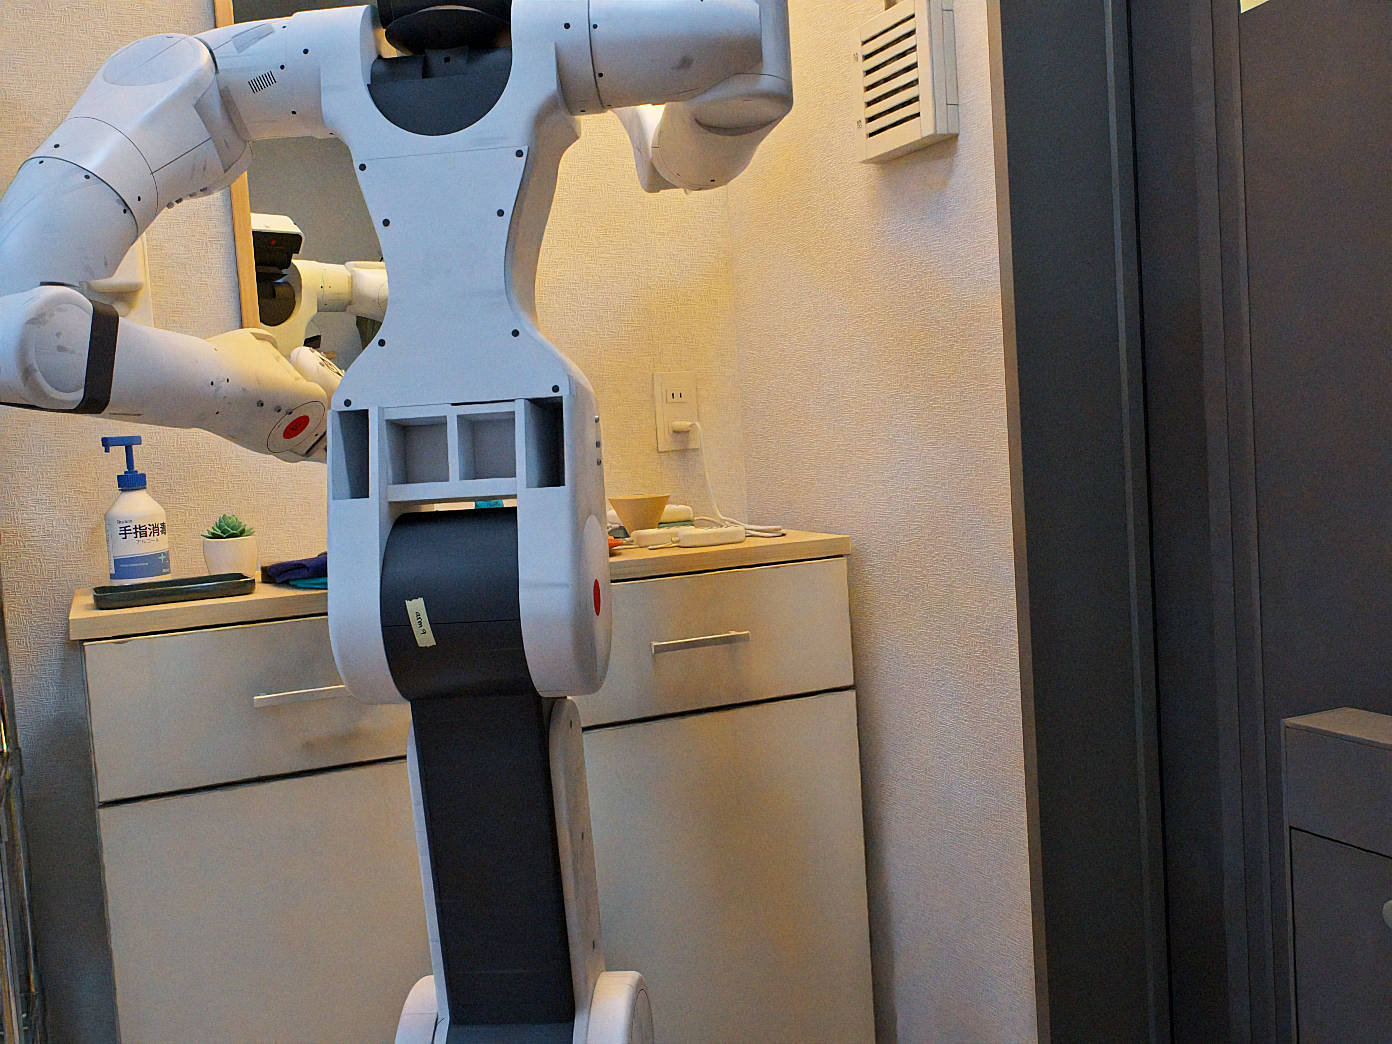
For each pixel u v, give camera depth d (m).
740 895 1.748
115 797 1.450
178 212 1.806
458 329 1.081
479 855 1.122
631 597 1.674
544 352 1.073
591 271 2.036
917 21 1.544
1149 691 1.551
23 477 1.744
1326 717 1.279
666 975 1.711
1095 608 1.530
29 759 1.759
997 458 1.537
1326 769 1.238
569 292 2.023
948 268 1.593
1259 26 1.342
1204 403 1.452
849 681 1.801
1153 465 1.530
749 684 1.742
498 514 1.088
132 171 1.036
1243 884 1.458
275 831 1.516
